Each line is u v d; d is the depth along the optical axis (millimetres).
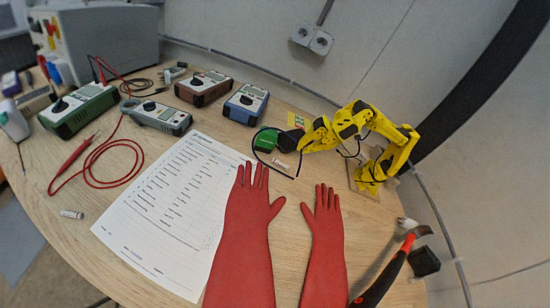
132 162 215
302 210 287
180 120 298
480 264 149
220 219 224
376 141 689
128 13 250
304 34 430
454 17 247
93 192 146
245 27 470
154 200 195
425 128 517
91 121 213
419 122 556
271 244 226
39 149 109
